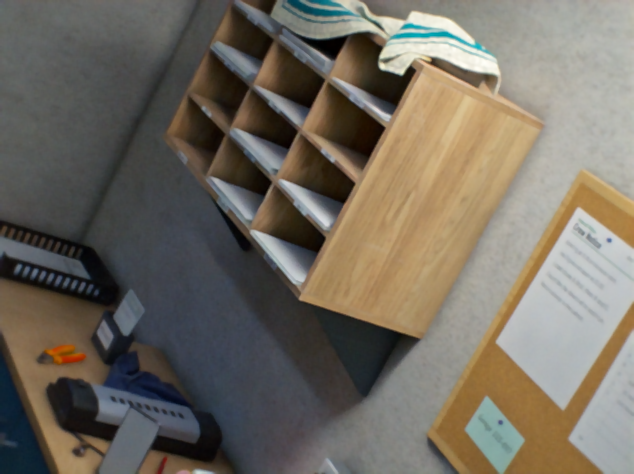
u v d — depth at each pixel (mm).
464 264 2335
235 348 2902
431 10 2659
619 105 2131
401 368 2397
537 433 2046
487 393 2167
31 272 3293
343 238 2190
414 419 2324
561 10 2322
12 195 3635
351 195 2170
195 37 3558
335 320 2341
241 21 2790
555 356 2062
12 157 3584
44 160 3629
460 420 2202
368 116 2421
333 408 2534
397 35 2189
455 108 2170
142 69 3635
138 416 2396
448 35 2175
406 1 2746
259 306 2871
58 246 3698
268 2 2798
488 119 2211
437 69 2149
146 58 3625
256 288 2904
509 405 2116
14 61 3464
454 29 2230
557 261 2122
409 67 2411
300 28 2459
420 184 2210
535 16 2377
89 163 3694
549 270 2131
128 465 2413
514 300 2179
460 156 2220
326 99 2364
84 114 3620
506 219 2278
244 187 2677
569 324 2058
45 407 2583
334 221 2273
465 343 2271
